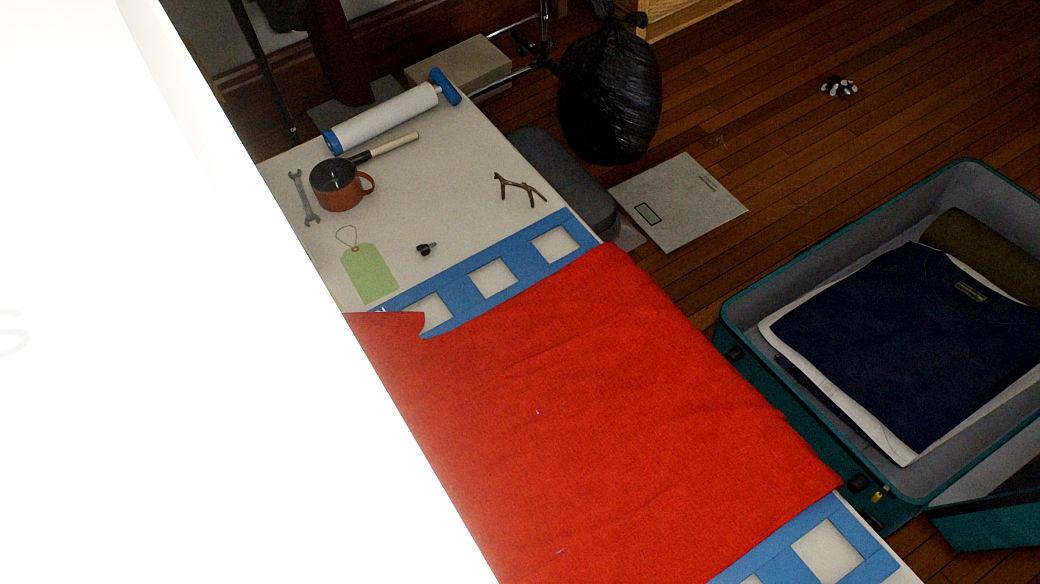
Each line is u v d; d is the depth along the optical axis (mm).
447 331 1027
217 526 80
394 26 2419
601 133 2065
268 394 94
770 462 870
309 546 81
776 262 1973
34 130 113
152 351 92
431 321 1051
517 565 827
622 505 858
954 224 1288
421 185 1215
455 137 1278
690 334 982
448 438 926
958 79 2344
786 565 809
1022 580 1463
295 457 88
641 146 2112
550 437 916
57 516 78
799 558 812
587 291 1040
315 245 1154
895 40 2483
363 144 1285
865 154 2182
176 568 77
